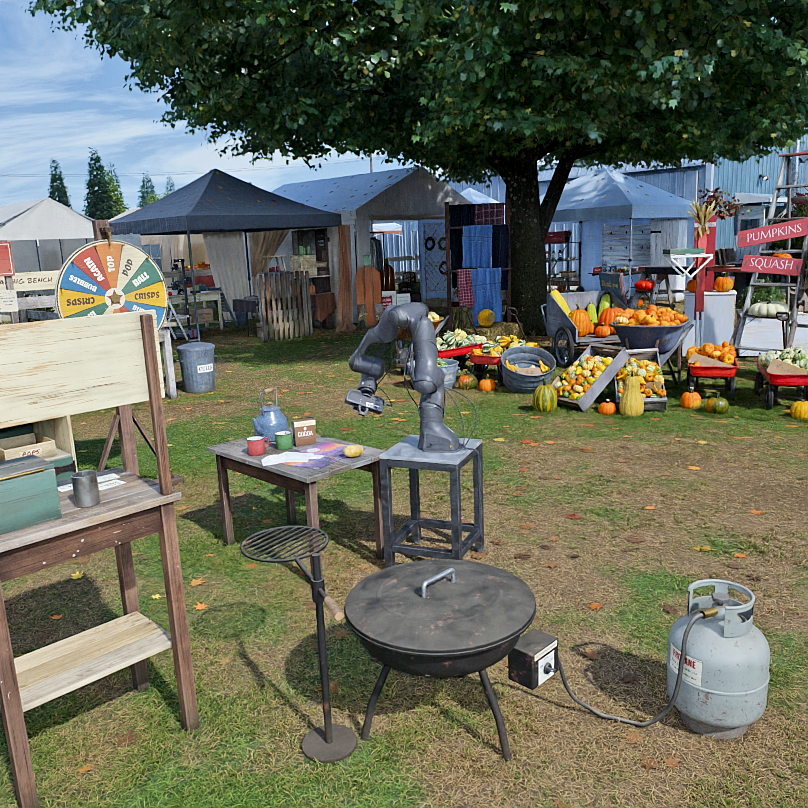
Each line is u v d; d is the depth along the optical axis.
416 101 11.612
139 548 4.051
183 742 2.438
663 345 7.170
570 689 2.490
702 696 2.303
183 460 5.657
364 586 2.485
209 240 14.788
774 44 7.603
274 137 11.440
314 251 13.799
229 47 11.084
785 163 7.814
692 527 4.020
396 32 8.822
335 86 11.017
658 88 7.597
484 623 2.203
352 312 14.588
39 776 2.305
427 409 3.526
